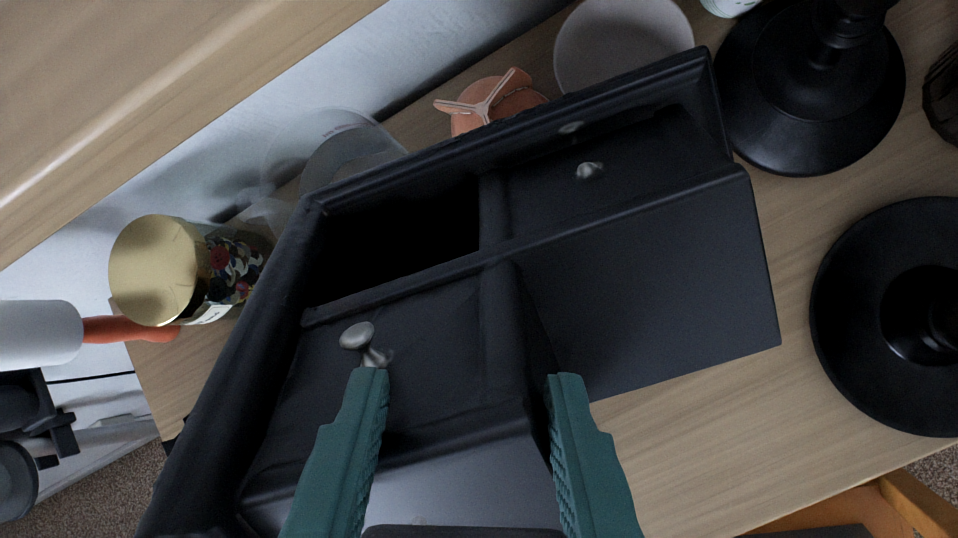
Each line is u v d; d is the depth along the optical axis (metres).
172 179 0.524
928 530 0.785
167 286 0.486
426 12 0.473
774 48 0.421
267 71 0.122
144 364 0.631
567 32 0.483
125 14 0.113
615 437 0.507
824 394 0.467
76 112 0.115
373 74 0.520
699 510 0.488
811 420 0.469
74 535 1.673
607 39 0.507
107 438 1.062
